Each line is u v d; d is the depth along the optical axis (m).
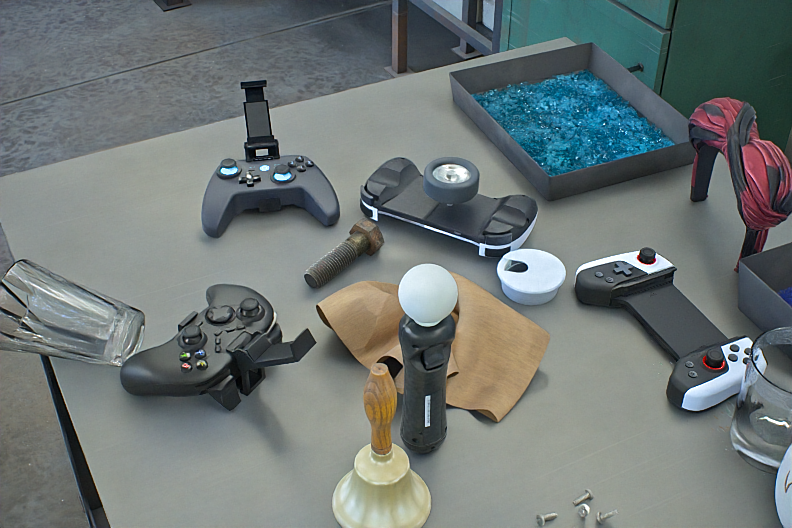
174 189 1.236
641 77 1.895
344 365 1.014
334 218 1.173
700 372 0.968
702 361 0.977
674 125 1.312
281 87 2.803
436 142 1.317
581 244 1.162
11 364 1.997
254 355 0.948
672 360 1.023
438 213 1.154
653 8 1.812
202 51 2.960
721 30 1.879
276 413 0.966
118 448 0.932
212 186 1.188
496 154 1.298
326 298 1.002
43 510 1.735
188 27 3.067
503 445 0.939
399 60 2.829
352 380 0.999
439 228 1.141
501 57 1.488
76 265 1.127
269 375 1.003
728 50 1.922
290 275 1.117
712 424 0.959
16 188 1.235
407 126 1.346
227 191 1.178
